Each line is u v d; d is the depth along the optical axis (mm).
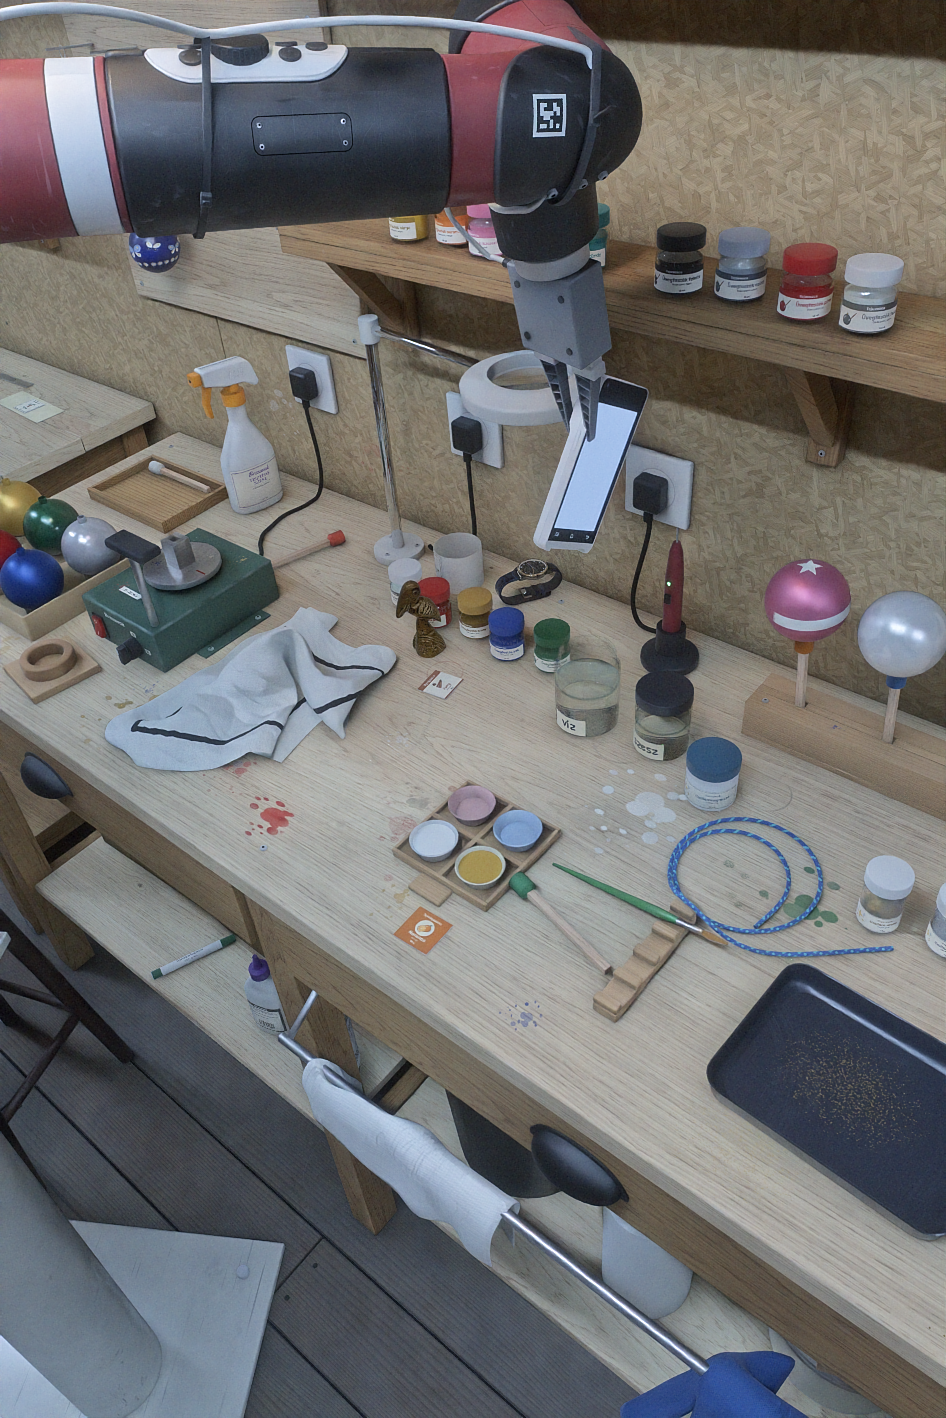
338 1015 1270
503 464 1344
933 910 956
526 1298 1311
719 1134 815
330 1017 1257
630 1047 876
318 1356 1496
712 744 1057
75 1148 1760
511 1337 1497
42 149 544
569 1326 1275
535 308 863
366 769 1149
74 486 1689
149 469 1678
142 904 1821
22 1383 1485
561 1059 873
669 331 912
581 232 789
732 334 875
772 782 1090
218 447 1754
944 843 1013
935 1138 796
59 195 560
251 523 1560
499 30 579
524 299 866
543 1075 863
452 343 1290
